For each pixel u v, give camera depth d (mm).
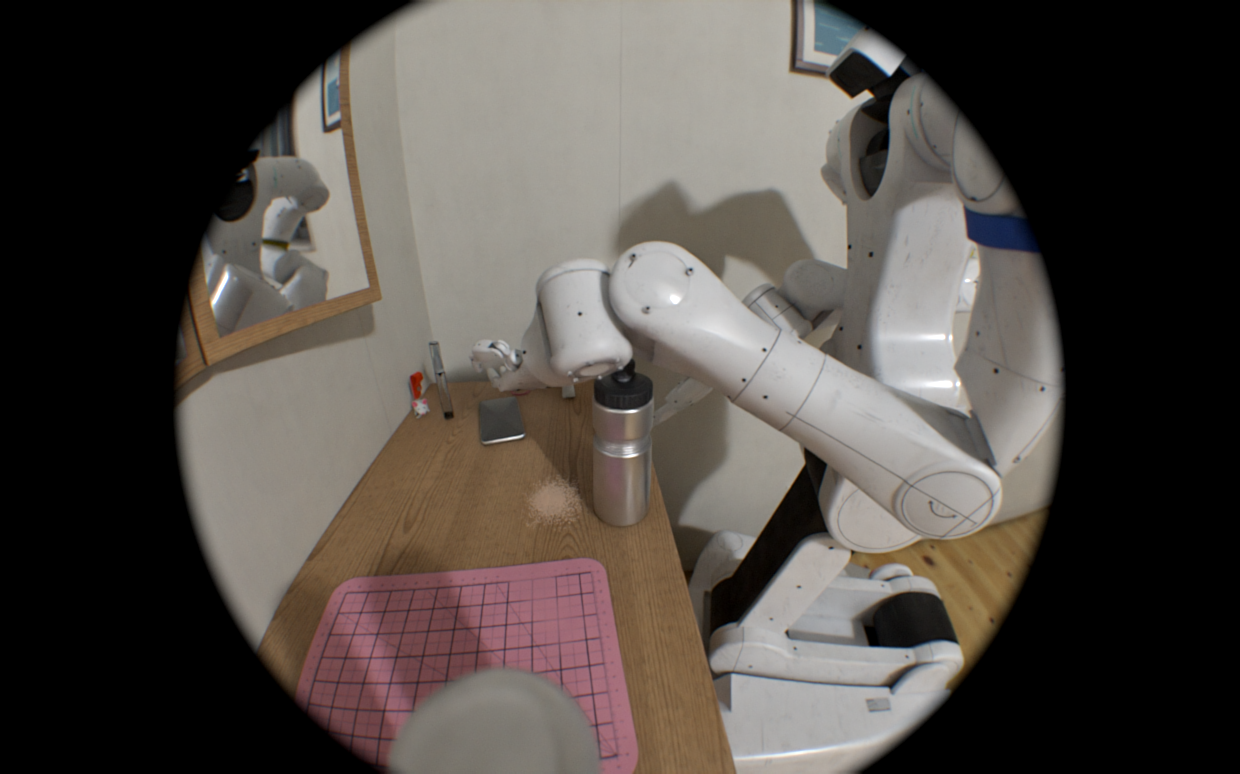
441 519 487
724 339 316
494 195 752
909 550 1368
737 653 662
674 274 320
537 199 764
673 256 324
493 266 816
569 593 394
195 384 275
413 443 638
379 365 628
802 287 527
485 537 463
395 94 639
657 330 317
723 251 846
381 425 629
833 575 578
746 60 673
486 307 855
